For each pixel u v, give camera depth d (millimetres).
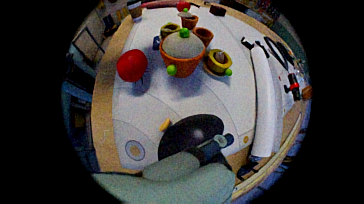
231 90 180
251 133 152
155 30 226
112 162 102
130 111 147
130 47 196
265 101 137
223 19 310
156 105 156
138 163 115
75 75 186
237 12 454
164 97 162
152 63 183
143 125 142
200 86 176
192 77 180
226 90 179
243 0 988
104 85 156
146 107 153
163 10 295
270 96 130
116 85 159
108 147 113
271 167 113
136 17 235
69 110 283
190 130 116
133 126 139
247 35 289
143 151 126
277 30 1341
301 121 182
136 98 156
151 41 207
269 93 134
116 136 126
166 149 113
